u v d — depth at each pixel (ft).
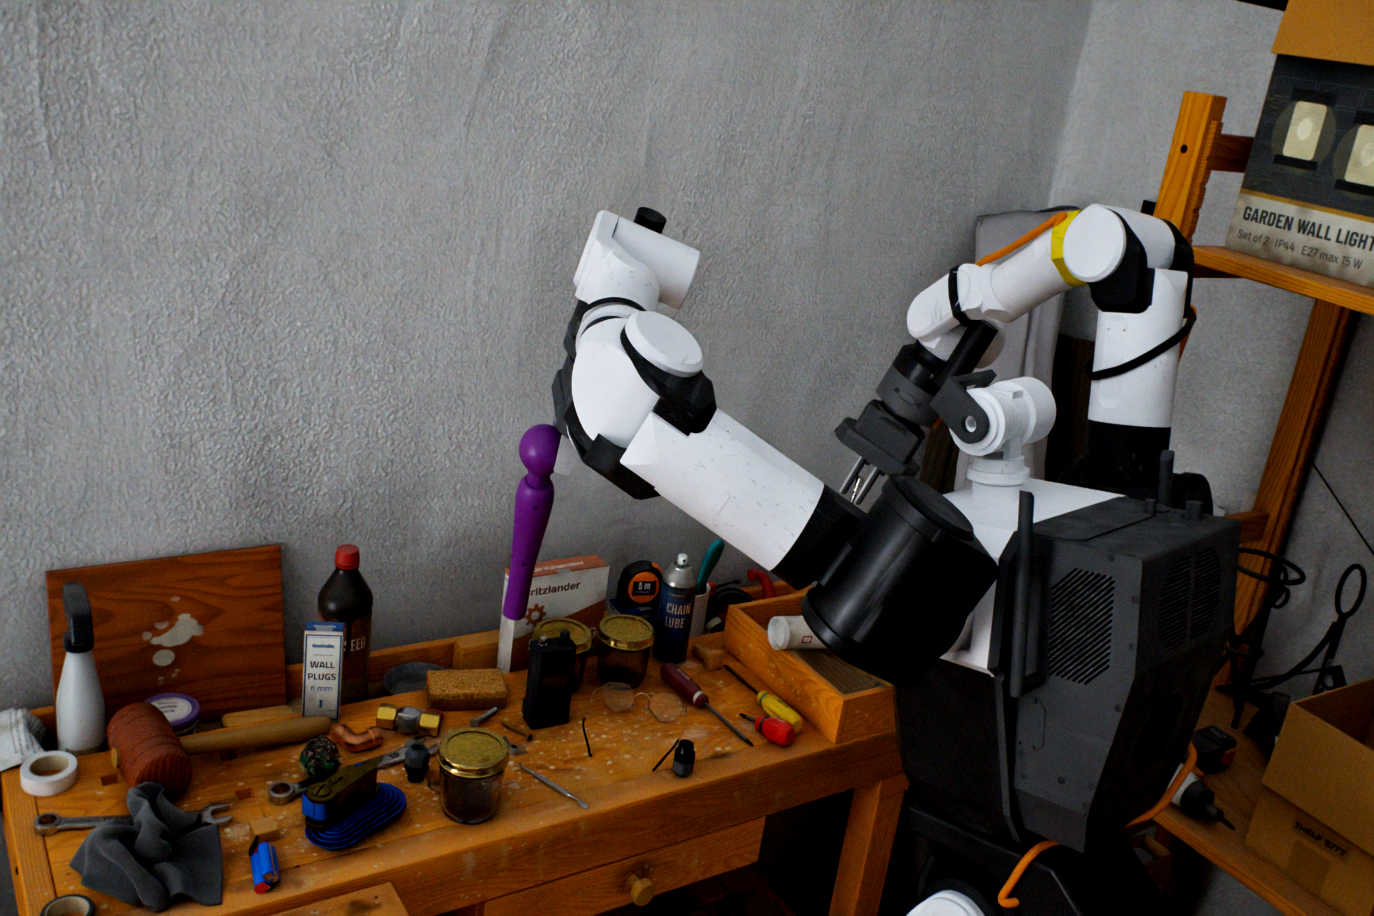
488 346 5.994
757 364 6.968
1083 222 4.432
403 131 5.396
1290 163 5.038
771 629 6.251
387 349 5.701
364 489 5.879
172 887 4.293
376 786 4.934
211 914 4.302
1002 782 3.811
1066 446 7.608
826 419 7.423
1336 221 4.902
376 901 4.477
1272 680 6.536
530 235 5.915
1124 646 3.474
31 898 4.251
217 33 4.859
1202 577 3.700
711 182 6.385
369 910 4.430
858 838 6.381
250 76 4.982
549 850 5.072
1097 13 7.478
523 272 5.962
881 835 6.356
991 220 7.492
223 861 4.555
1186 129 5.177
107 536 5.281
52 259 4.802
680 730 5.812
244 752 5.177
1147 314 4.338
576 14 5.656
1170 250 4.499
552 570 6.092
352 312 5.546
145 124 4.821
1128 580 3.441
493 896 4.986
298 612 5.919
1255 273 4.970
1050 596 3.635
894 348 7.529
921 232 7.324
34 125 4.614
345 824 4.718
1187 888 7.381
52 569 5.198
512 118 5.669
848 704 5.845
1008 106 7.380
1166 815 5.500
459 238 5.722
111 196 4.844
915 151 7.090
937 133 7.134
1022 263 4.777
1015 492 4.034
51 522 5.138
